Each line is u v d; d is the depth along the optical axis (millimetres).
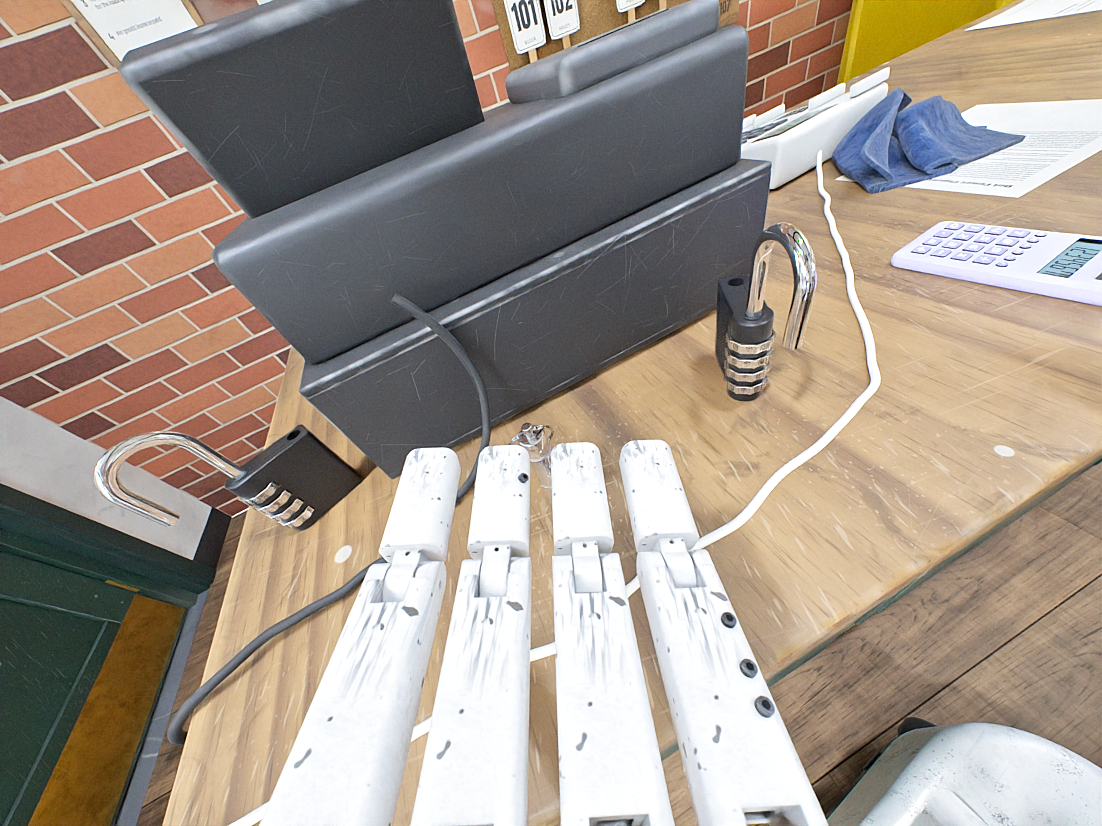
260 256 192
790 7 1477
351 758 52
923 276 289
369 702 57
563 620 67
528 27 1156
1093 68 450
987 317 247
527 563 79
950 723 732
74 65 907
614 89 215
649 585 75
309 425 392
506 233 235
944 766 464
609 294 270
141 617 1302
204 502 1687
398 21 198
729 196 263
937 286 278
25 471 1163
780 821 52
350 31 193
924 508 181
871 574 168
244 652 214
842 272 320
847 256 326
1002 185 341
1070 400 196
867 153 378
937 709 749
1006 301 251
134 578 1324
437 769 51
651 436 256
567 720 55
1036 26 609
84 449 1347
